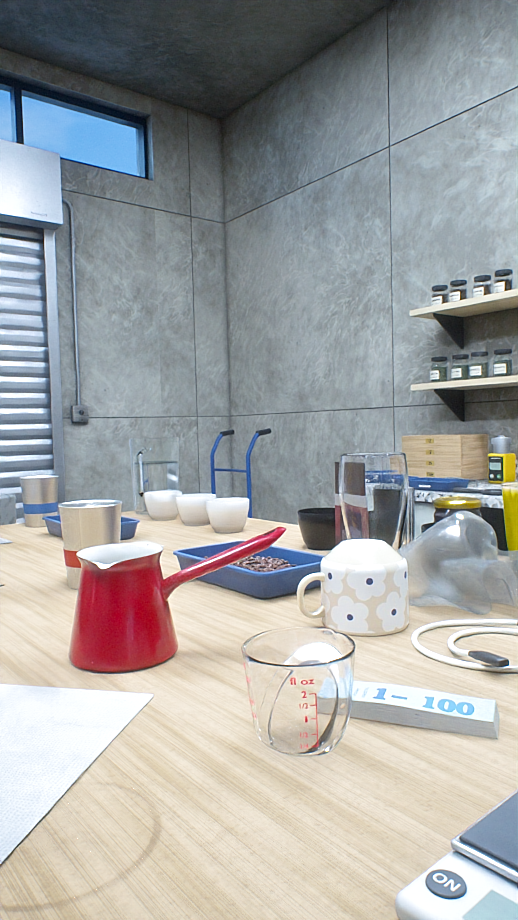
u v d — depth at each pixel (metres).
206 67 3.493
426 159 2.893
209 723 0.446
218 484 4.140
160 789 0.365
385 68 3.048
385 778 0.370
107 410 3.665
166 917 0.269
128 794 0.361
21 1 2.921
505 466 2.408
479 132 2.681
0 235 3.271
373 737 0.420
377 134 3.106
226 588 0.818
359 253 3.235
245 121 3.899
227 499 1.330
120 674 0.541
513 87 2.555
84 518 0.822
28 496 1.410
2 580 0.906
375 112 3.109
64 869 0.300
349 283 3.299
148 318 3.809
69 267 3.511
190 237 3.972
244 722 0.446
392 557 0.634
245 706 0.472
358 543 0.658
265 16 3.075
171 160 3.879
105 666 0.542
